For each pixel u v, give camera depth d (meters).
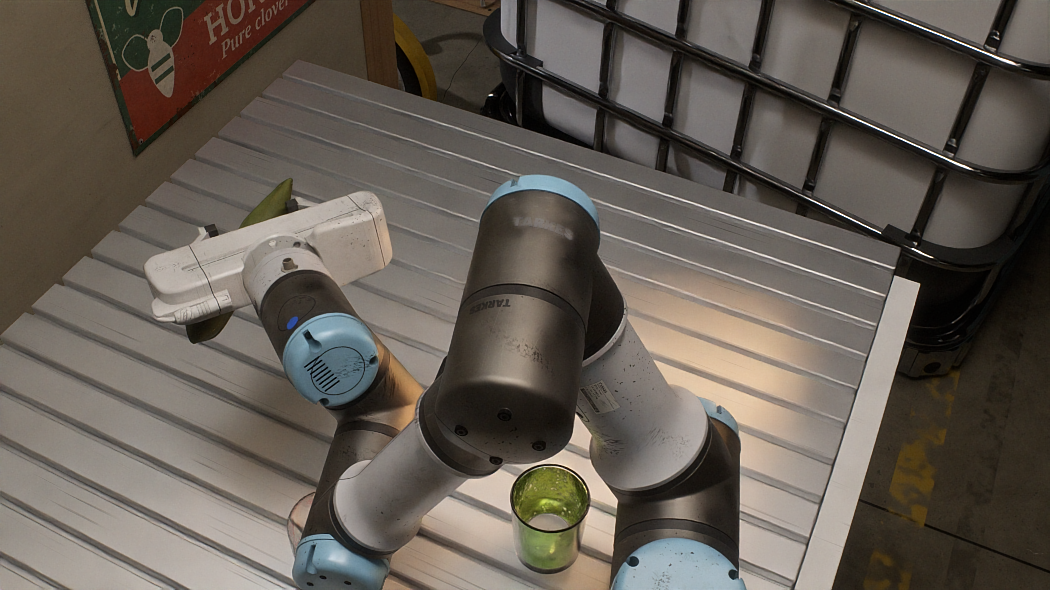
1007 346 2.145
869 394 1.034
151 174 1.297
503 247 0.591
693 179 2.190
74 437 0.974
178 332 1.079
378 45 1.717
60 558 0.887
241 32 1.366
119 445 0.979
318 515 0.683
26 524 0.909
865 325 1.101
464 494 0.943
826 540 0.920
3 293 1.129
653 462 0.702
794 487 0.955
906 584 1.769
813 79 1.825
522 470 0.962
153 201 1.202
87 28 1.113
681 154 2.154
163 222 1.178
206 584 0.875
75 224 1.200
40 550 0.892
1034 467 1.938
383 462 0.629
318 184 1.228
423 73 2.300
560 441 0.547
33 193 1.121
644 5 1.968
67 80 1.112
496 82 2.738
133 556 0.891
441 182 1.244
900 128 1.770
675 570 0.668
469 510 0.931
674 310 1.102
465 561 0.896
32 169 1.108
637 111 2.144
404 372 0.760
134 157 1.257
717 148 2.074
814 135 1.895
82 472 0.948
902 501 1.883
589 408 0.673
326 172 1.250
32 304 1.177
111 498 0.944
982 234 1.843
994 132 1.674
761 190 2.056
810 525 0.927
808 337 1.084
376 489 0.635
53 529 0.920
